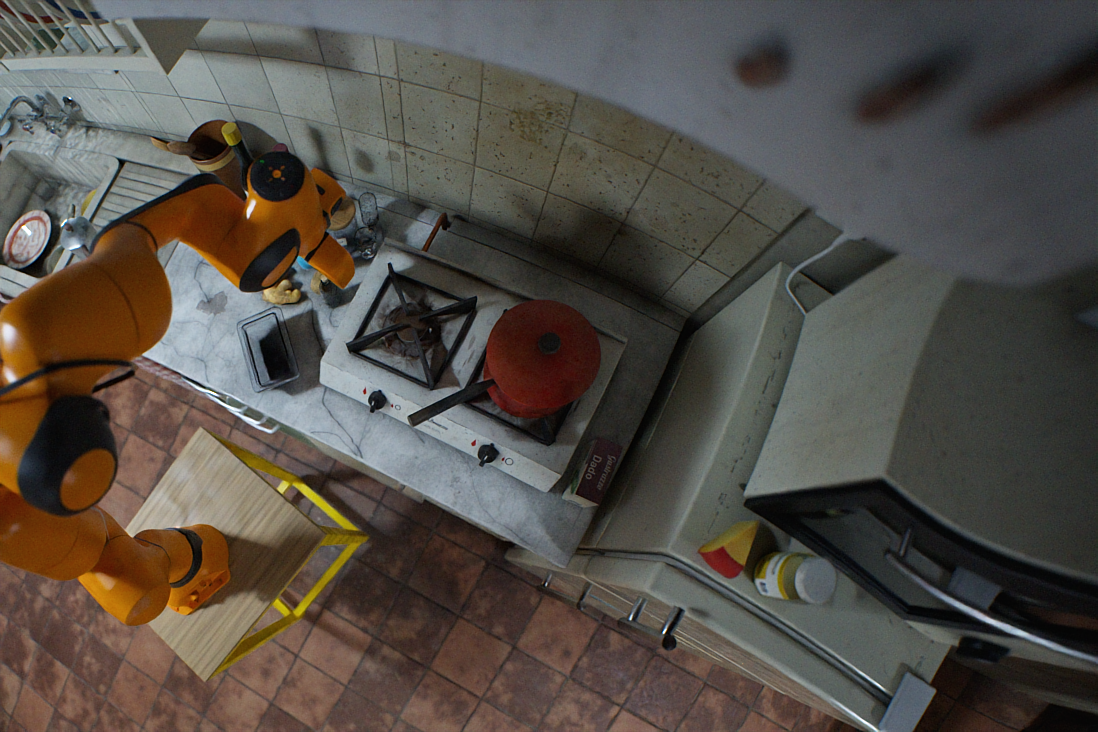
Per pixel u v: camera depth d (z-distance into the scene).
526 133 0.628
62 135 1.217
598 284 0.857
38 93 1.081
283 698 1.922
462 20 0.175
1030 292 0.259
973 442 0.266
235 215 0.543
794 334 0.517
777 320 0.524
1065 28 0.095
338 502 1.879
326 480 1.896
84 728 2.174
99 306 0.388
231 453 1.032
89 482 0.408
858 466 0.329
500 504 0.903
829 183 0.138
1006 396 0.261
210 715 2.004
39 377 0.371
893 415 0.293
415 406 0.877
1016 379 0.259
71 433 0.383
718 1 0.110
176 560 0.832
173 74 0.841
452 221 0.949
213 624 1.036
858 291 0.380
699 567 0.556
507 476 0.901
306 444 1.916
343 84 0.704
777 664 0.526
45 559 0.500
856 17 0.100
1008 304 0.261
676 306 0.802
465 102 0.628
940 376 0.273
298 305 1.014
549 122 0.584
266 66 0.729
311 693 1.893
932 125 0.110
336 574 1.877
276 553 1.002
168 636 1.064
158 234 0.515
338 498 1.879
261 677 1.948
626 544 0.706
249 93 0.825
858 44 0.104
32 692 2.260
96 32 0.759
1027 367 0.258
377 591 1.835
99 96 1.016
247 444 1.981
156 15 0.243
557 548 0.875
